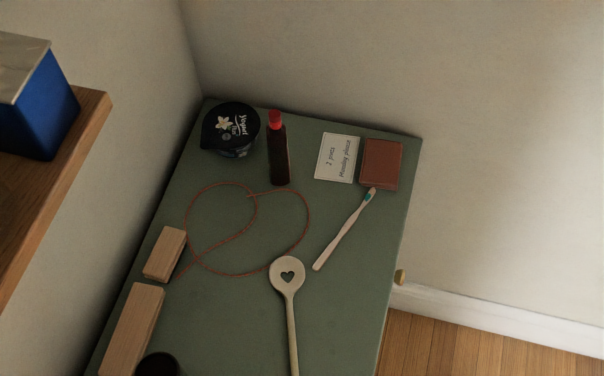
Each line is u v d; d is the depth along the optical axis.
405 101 1.152
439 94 1.114
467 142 1.203
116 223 1.034
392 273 1.055
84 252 0.950
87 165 0.905
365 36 1.045
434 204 1.412
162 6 1.036
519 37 0.966
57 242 0.870
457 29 0.983
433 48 1.028
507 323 1.790
